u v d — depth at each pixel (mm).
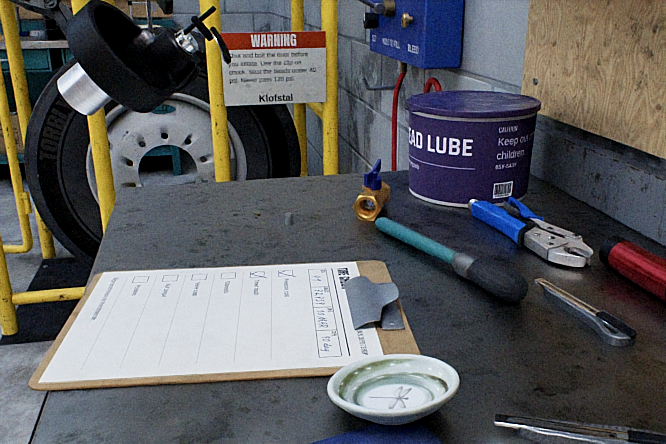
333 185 1053
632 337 575
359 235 841
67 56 4083
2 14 2644
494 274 658
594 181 929
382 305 625
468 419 483
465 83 1425
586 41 935
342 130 2696
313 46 2222
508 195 945
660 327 610
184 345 577
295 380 532
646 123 823
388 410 439
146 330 603
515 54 1193
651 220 816
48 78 4724
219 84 2208
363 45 2255
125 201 981
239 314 631
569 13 971
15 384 2115
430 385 499
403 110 1875
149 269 736
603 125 911
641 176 828
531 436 458
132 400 508
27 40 4043
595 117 928
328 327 606
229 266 743
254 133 2582
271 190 1029
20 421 1934
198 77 2465
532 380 530
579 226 867
